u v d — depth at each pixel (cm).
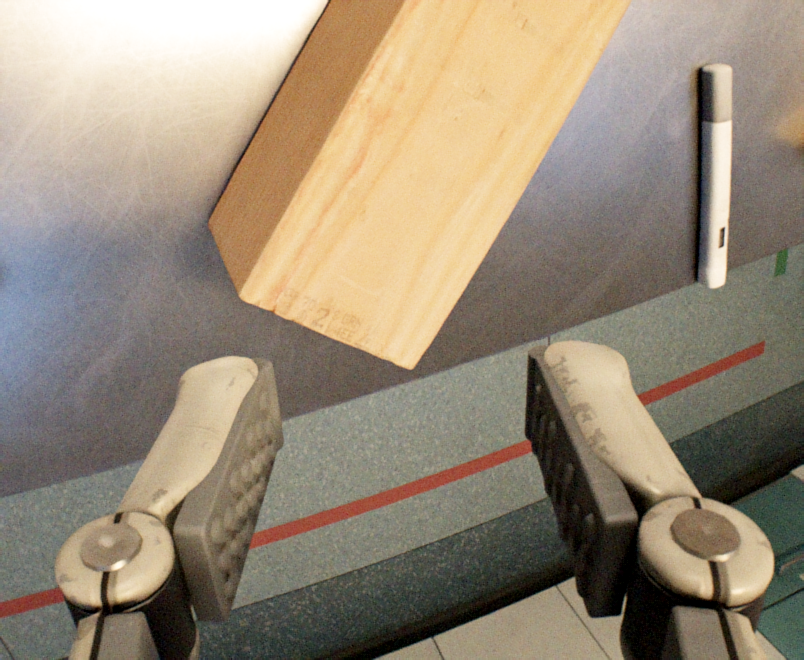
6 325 31.1
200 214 32.0
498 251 37.4
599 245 39.4
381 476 158.2
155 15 28.5
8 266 30.2
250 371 9.2
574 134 36.3
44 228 30.2
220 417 8.2
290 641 170.5
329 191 23.7
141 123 29.9
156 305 32.9
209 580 6.6
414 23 22.5
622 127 37.1
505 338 39.6
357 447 153.1
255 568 157.7
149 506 6.7
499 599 183.7
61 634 149.2
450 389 155.0
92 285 31.7
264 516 152.8
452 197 25.3
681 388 180.0
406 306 26.3
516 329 39.6
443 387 154.2
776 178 42.2
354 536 162.8
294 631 169.5
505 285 38.3
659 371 174.6
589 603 6.4
